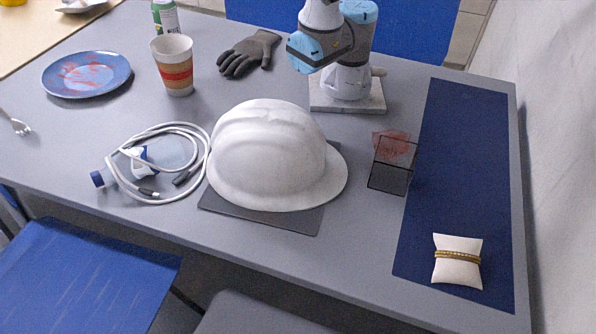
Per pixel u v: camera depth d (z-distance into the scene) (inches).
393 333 52.64
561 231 27.28
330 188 30.58
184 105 37.54
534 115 38.89
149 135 34.09
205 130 35.31
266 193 28.85
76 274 37.27
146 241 60.15
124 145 32.70
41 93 37.60
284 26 62.73
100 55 41.41
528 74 44.53
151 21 48.11
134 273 37.34
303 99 39.17
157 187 30.58
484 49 76.42
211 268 57.65
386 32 57.50
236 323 34.56
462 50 86.14
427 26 55.35
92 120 35.41
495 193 31.96
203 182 31.17
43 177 30.67
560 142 31.39
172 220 28.58
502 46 61.63
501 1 73.23
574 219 26.04
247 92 39.46
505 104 40.29
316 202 29.78
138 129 34.93
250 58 41.92
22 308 35.09
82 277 37.11
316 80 40.30
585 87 29.85
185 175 31.02
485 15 80.34
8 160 31.67
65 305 35.43
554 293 25.94
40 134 33.85
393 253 27.68
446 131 36.92
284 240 27.92
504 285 26.42
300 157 27.99
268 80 41.06
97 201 29.38
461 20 82.13
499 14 71.53
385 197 31.11
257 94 39.33
